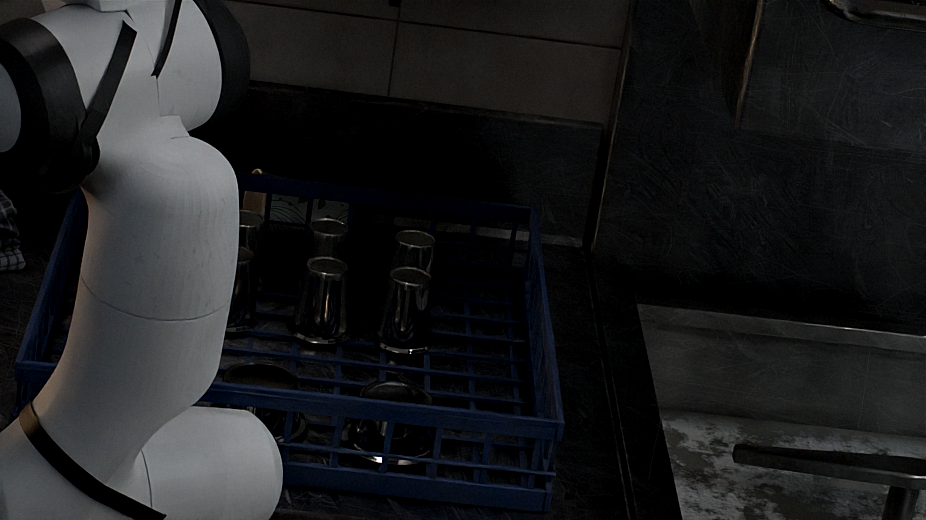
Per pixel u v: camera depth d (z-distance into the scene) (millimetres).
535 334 2387
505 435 2265
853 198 2664
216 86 1645
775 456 2412
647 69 2590
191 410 1768
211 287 1615
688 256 2688
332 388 2304
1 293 2391
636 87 2599
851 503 2551
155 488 1707
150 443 1719
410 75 2654
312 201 2537
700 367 2677
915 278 2709
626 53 2586
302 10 2617
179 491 1716
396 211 2697
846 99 1903
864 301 2720
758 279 2704
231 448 1746
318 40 2633
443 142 2663
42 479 1660
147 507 1696
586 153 2674
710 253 2688
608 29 2638
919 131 1917
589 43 2644
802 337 2618
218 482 1733
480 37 2637
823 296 2715
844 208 2669
